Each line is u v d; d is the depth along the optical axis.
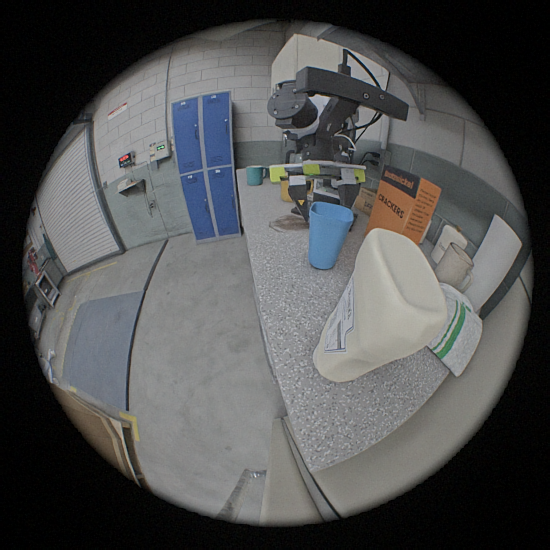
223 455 0.436
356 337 0.065
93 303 1.022
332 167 0.211
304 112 0.121
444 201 0.281
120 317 0.993
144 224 1.761
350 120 0.236
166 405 0.614
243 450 0.486
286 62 0.324
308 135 0.174
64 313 0.753
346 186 0.204
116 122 0.511
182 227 2.038
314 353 0.153
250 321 1.168
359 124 0.491
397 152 0.388
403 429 0.087
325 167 0.206
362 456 0.077
